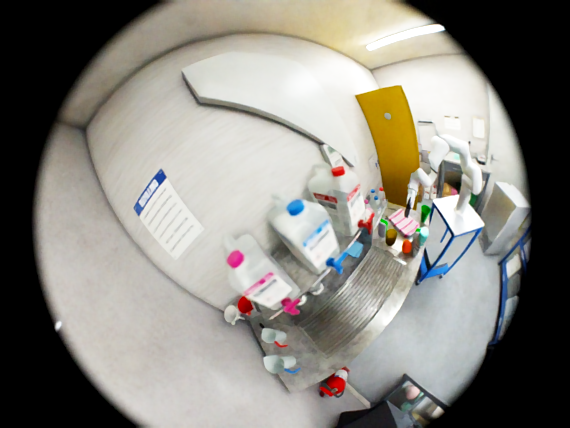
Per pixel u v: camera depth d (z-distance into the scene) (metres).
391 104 0.339
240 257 0.287
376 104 0.446
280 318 0.465
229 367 0.195
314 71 0.337
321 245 0.364
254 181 0.447
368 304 0.378
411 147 0.454
